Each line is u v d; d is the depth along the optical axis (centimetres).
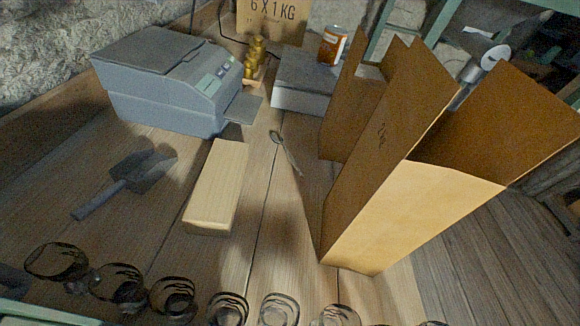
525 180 209.7
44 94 41.7
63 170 41.7
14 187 37.9
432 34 69.1
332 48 70.6
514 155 20.3
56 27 43.2
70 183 40.3
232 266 36.1
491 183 20.5
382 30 120.1
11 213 35.1
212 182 40.4
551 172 192.4
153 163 46.5
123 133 50.7
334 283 37.4
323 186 51.6
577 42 373.6
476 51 86.5
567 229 188.4
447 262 144.2
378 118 29.0
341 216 33.6
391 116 25.2
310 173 53.6
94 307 29.4
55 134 43.8
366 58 130.8
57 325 17.7
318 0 120.7
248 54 78.7
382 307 36.3
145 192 41.7
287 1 97.6
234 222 41.4
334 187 42.4
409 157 35.9
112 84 45.4
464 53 132.2
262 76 77.6
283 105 67.5
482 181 20.6
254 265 36.9
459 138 27.5
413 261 139.9
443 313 122.2
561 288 147.8
